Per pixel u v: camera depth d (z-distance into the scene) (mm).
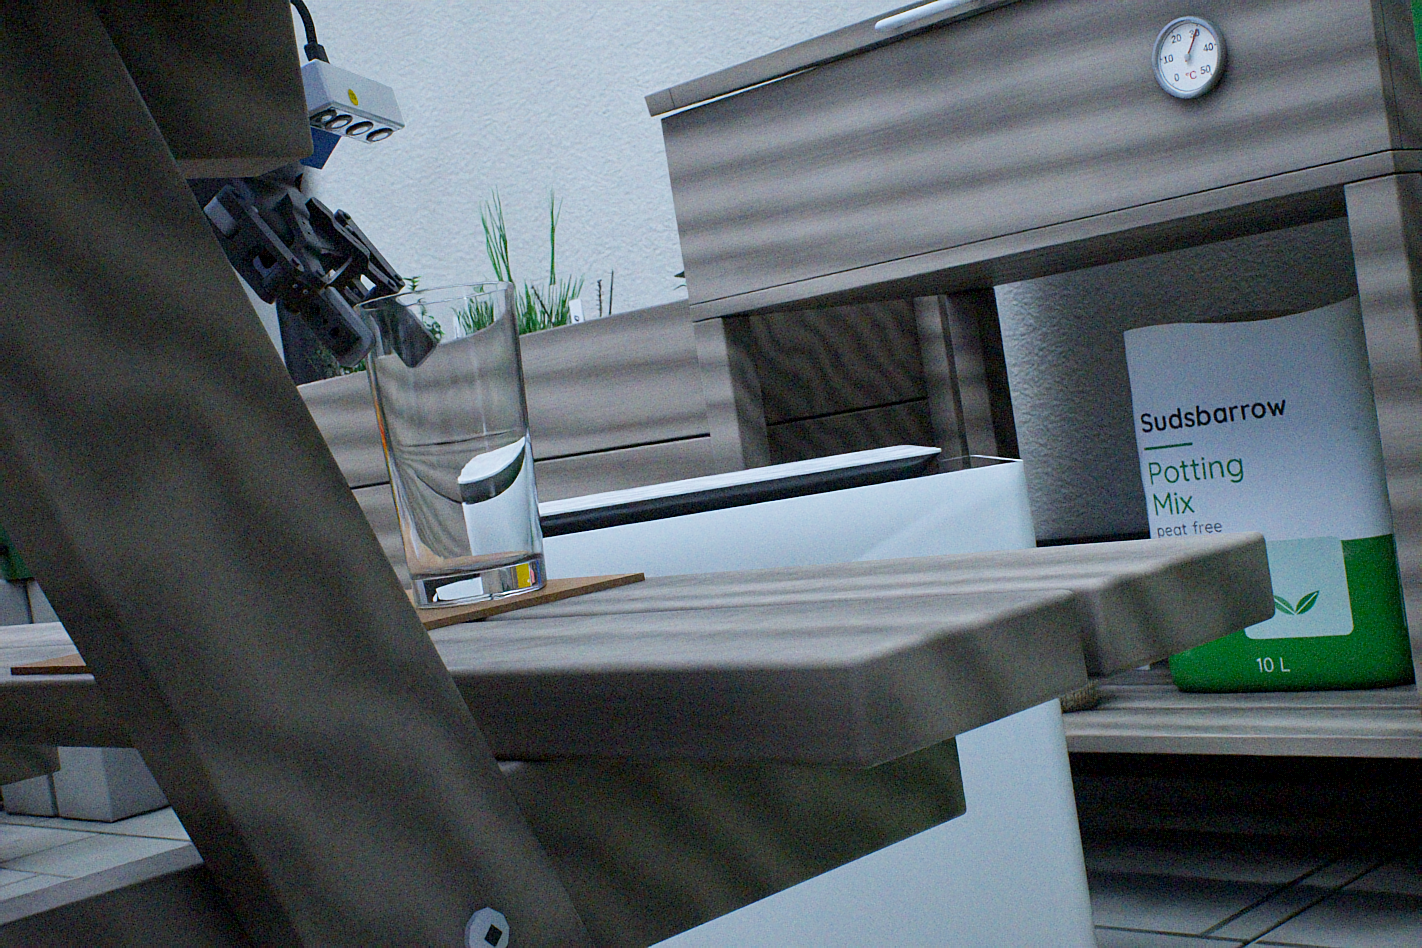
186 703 579
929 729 615
